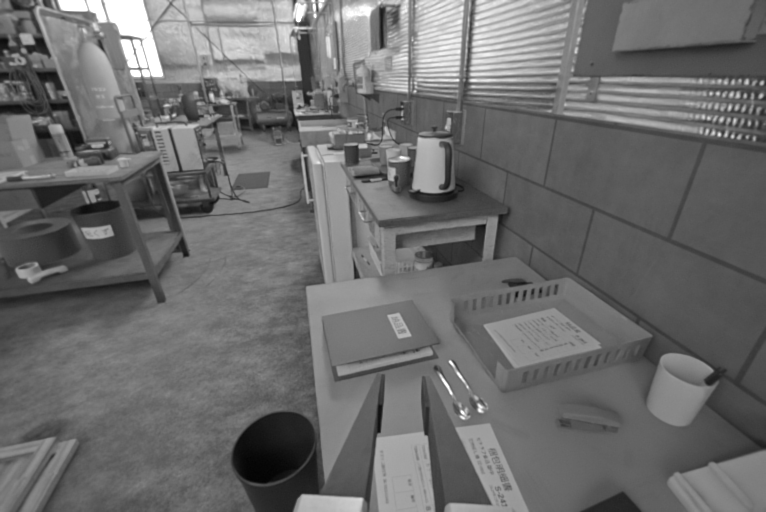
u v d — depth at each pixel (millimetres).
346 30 3958
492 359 800
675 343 755
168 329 2090
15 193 1877
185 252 2917
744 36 540
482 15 1301
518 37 1121
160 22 8670
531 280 1109
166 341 1995
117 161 2310
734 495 507
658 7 651
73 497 1257
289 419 1230
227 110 9837
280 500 1052
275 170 5596
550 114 1028
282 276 2623
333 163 1966
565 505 532
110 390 1687
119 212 2343
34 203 1918
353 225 2115
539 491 551
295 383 1707
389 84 2589
